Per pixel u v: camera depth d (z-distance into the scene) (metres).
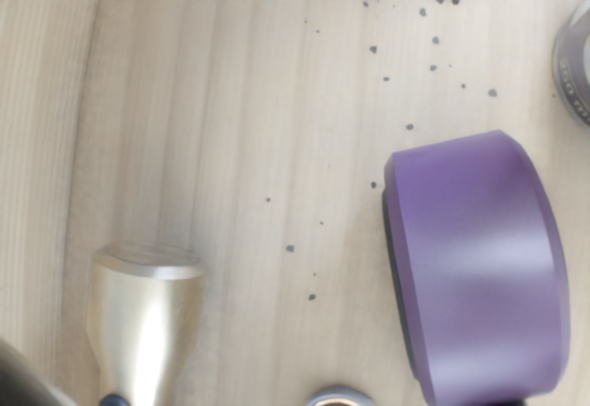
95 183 0.197
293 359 0.176
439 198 0.101
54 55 0.177
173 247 0.180
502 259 0.092
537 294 0.089
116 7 0.195
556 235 0.091
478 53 0.158
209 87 0.184
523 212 0.093
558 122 0.152
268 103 0.178
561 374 0.096
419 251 0.097
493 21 0.157
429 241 0.097
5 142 0.160
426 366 0.097
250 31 0.179
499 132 0.114
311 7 0.173
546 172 0.153
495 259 0.092
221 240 0.183
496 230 0.093
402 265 0.099
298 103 0.175
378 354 0.168
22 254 0.176
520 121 0.155
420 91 0.164
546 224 0.091
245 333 0.181
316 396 0.168
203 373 0.186
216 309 0.184
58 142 0.188
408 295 0.097
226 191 0.182
